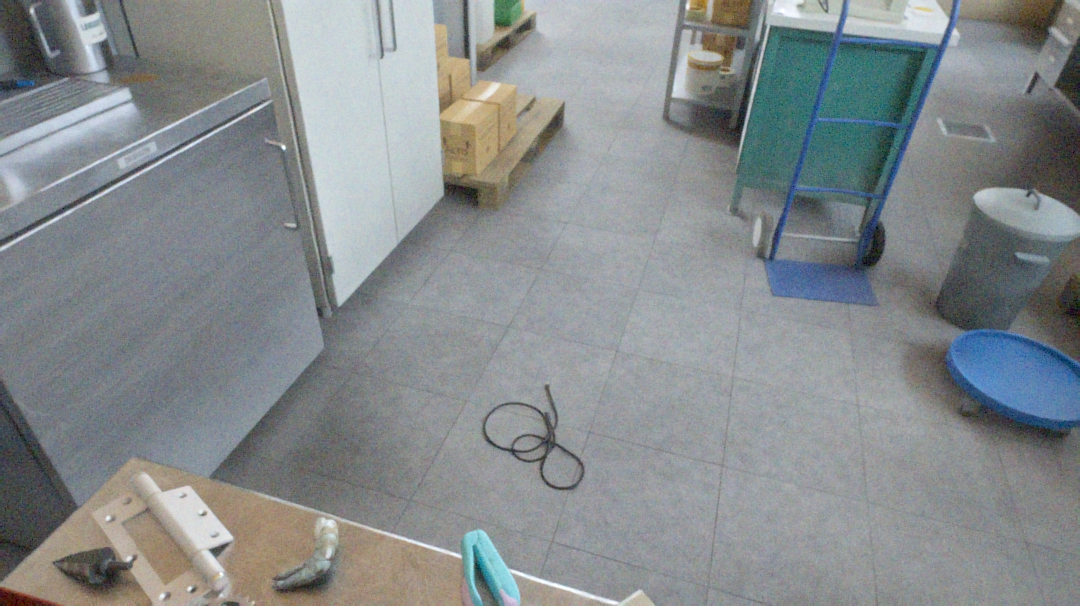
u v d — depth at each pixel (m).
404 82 2.447
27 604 0.647
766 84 2.817
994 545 1.779
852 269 2.819
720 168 3.582
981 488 1.929
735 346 2.400
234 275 1.737
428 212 3.091
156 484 0.792
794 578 1.682
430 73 2.635
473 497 1.843
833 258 2.899
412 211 2.741
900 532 1.801
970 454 2.031
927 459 2.009
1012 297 2.380
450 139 3.023
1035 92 4.783
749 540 1.765
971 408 2.126
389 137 2.425
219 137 1.583
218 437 1.813
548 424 2.059
